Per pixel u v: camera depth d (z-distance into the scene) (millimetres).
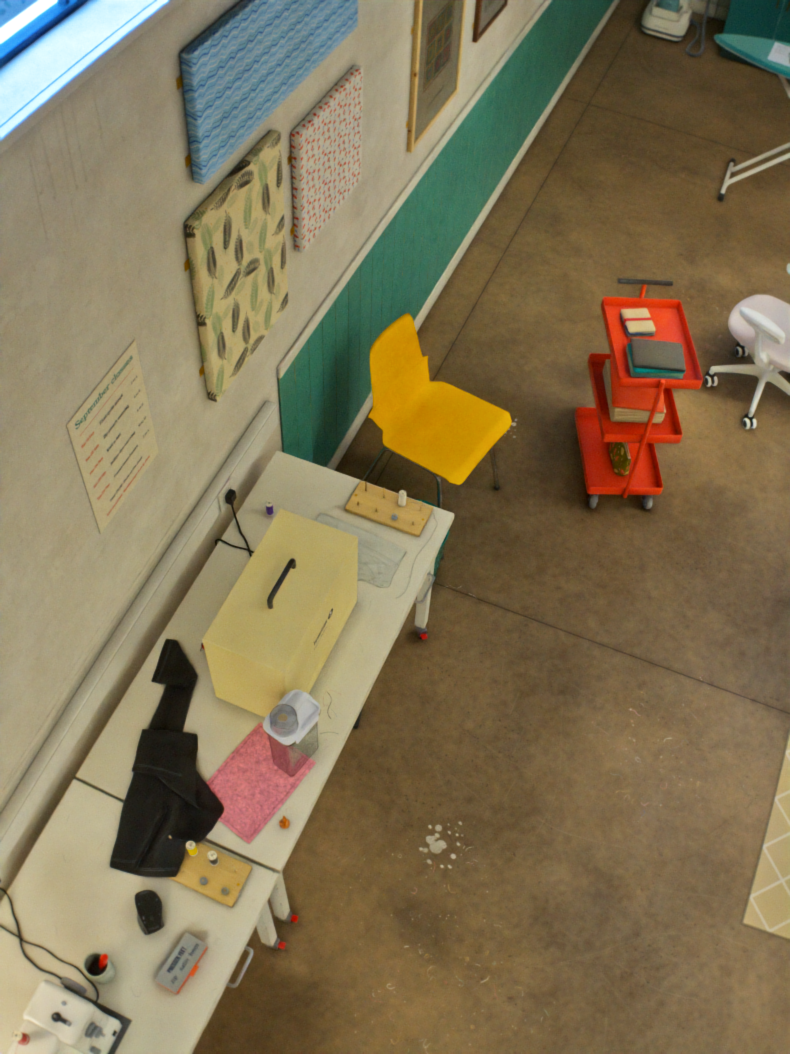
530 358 4888
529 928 3360
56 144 1875
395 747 3729
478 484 4437
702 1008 3206
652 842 3549
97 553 2658
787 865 3499
